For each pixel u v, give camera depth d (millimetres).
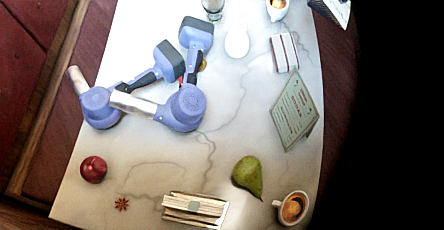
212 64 605
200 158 507
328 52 594
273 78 491
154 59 639
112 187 577
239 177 399
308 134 358
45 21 1149
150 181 540
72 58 1223
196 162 507
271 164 401
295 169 358
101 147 649
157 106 554
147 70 636
